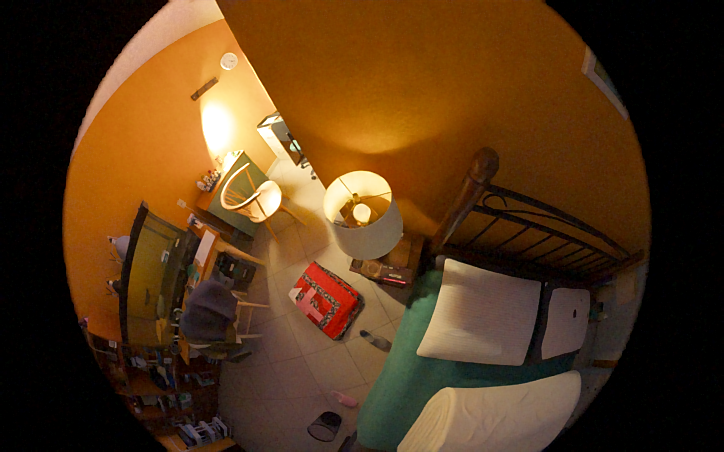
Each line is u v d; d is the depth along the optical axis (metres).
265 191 1.551
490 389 0.306
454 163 0.412
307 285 1.469
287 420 0.878
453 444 0.145
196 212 1.357
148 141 0.571
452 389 0.365
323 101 0.358
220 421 0.660
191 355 0.715
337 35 0.182
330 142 0.504
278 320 1.422
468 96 0.226
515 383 0.338
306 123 0.447
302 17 0.137
